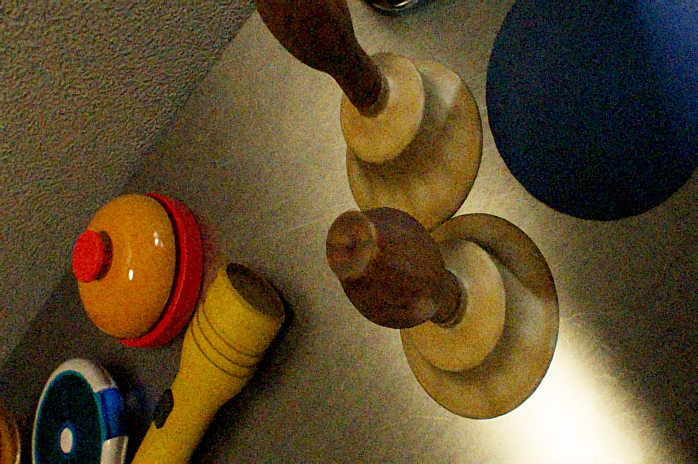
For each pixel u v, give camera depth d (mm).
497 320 194
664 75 193
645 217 226
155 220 304
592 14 181
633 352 220
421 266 121
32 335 388
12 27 253
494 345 195
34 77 277
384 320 124
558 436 227
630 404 217
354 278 106
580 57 193
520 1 254
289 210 306
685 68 198
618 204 225
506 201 253
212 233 327
